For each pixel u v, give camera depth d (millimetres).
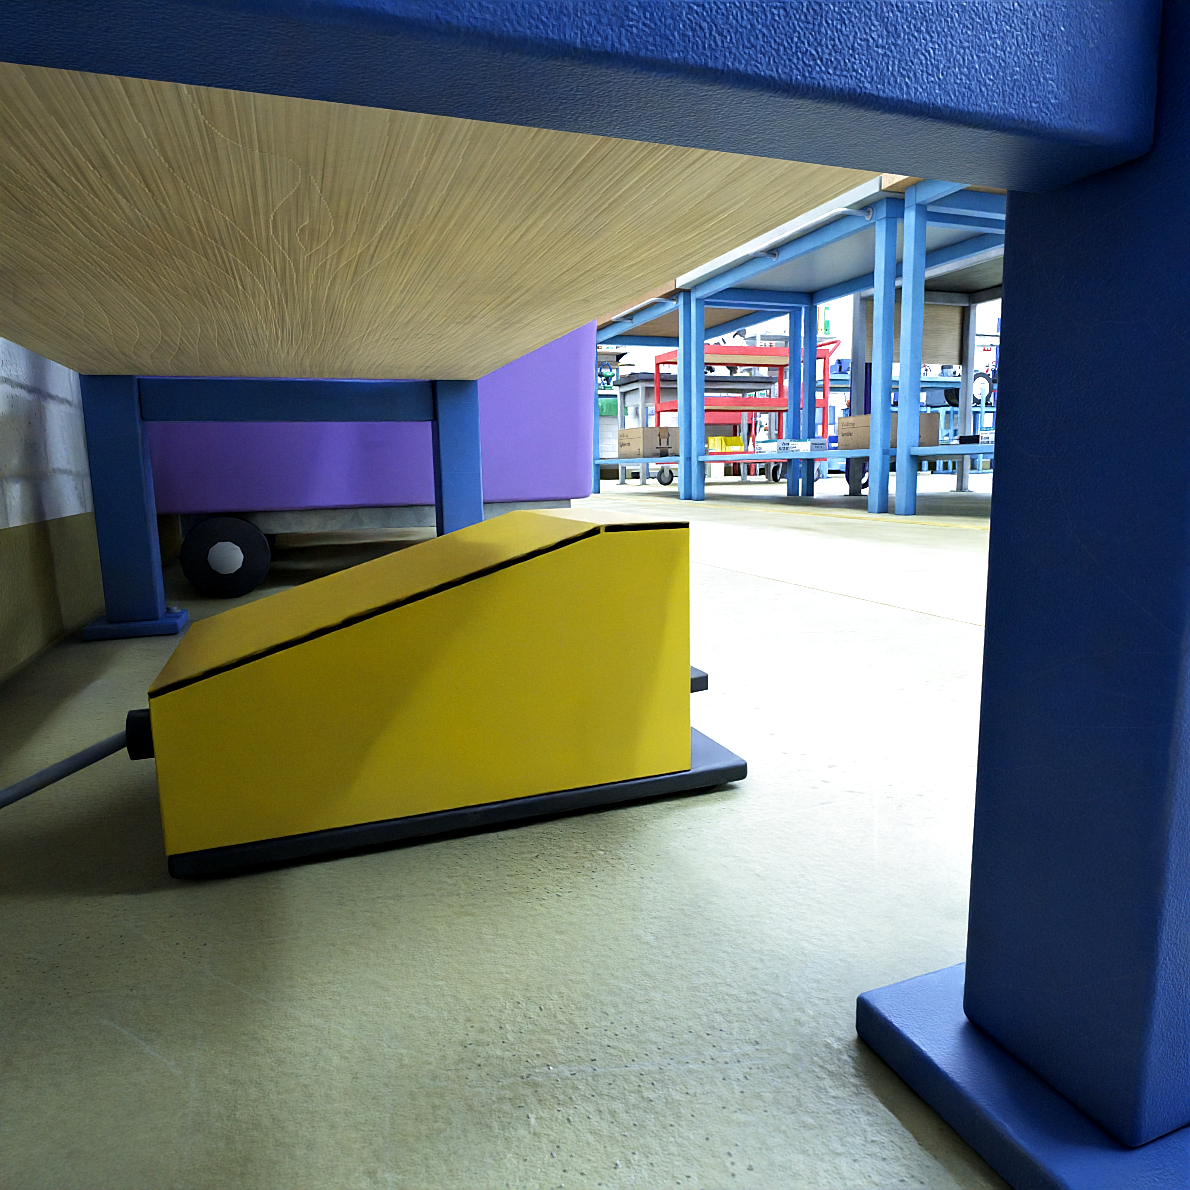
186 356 621
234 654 295
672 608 343
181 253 332
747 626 738
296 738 296
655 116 119
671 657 346
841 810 345
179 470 927
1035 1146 160
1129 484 147
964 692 515
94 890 291
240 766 291
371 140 223
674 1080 196
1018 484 170
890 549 1345
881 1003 204
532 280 395
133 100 195
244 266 355
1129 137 135
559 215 294
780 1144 176
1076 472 157
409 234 313
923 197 2001
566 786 337
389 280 388
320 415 803
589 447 1105
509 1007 223
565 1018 219
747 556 1289
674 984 232
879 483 2240
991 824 184
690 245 338
